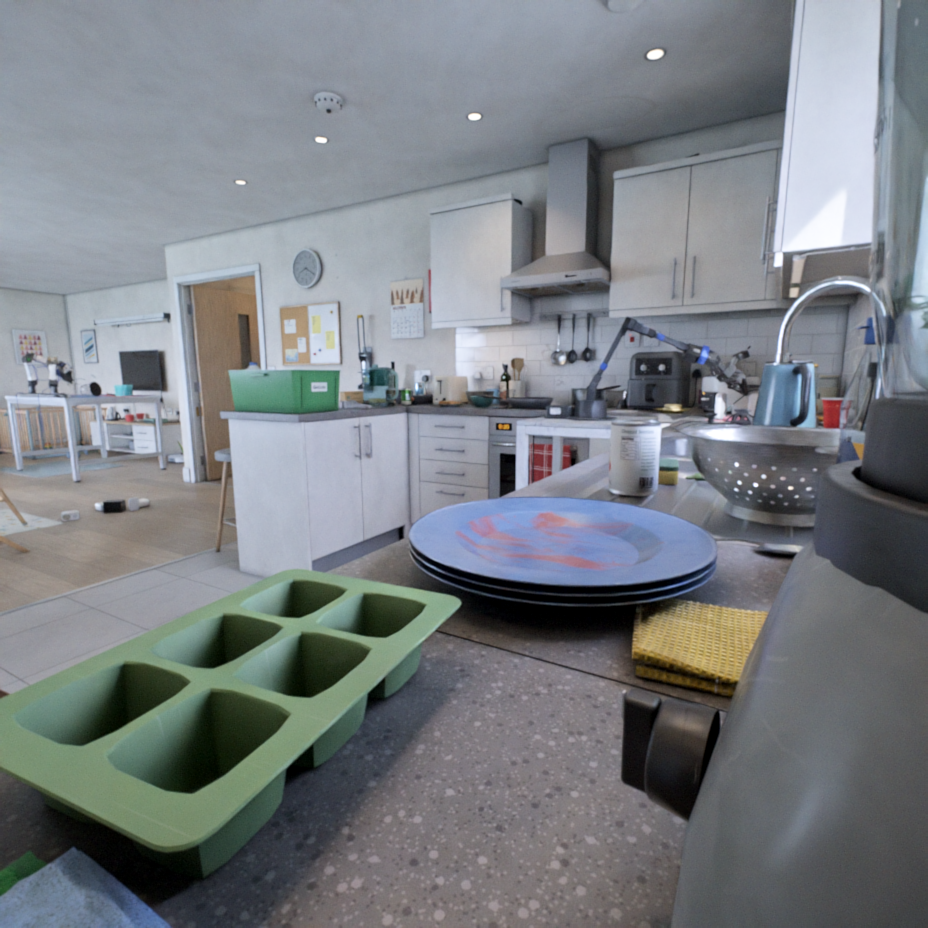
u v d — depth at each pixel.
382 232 3.998
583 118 2.746
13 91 2.487
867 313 2.032
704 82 2.420
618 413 2.694
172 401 7.401
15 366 7.954
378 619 0.339
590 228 3.103
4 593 2.746
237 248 4.806
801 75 1.498
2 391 7.846
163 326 7.259
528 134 2.922
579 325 3.344
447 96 2.527
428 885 0.187
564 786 0.231
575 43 2.133
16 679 1.960
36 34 2.078
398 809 0.220
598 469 1.005
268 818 0.212
